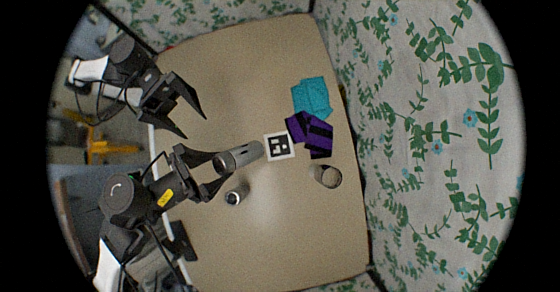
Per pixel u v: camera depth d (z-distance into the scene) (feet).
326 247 1.832
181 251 1.584
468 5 0.260
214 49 2.064
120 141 4.977
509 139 0.262
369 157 1.623
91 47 2.002
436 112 0.716
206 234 1.848
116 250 0.502
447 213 0.667
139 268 0.872
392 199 1.311
